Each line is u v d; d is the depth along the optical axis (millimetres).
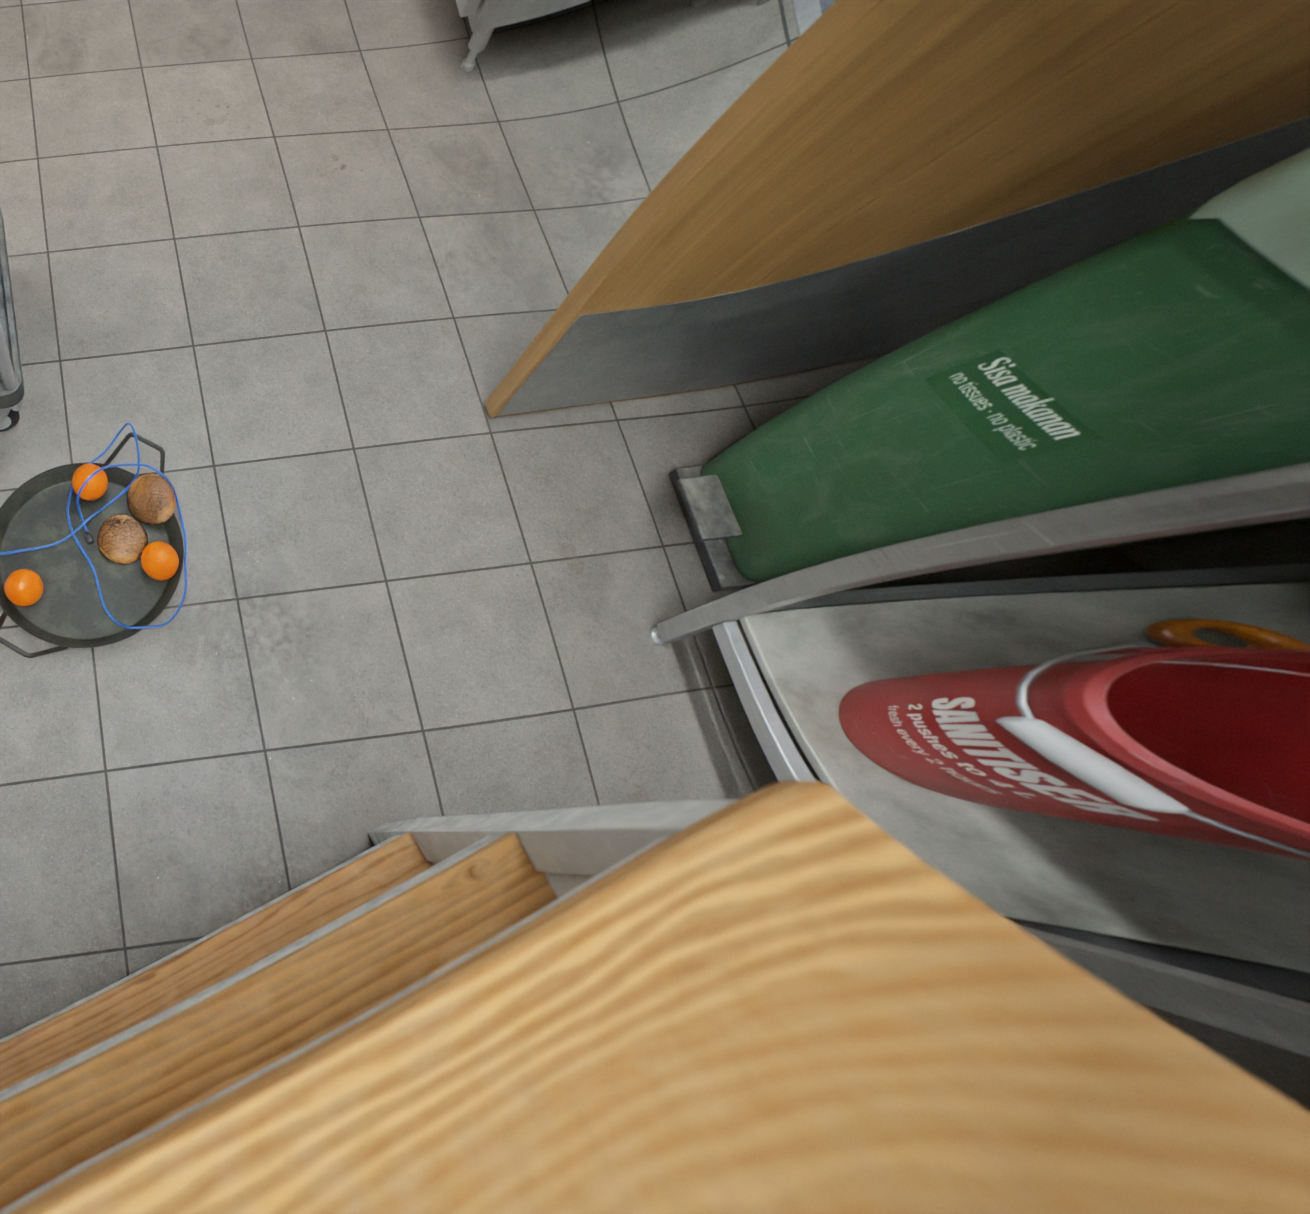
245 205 1765
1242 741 1109
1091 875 1124
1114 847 1136
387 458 1553
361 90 1890
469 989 438
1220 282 1031
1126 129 1168
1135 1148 434
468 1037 430
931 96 993
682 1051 429
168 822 1330
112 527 1480
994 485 1119
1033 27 963
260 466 1550
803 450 1285
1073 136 1145
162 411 1593
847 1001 441
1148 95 1124
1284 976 1118
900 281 1345
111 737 1377
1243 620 1228
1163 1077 443
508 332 1650
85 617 1448
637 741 1366
